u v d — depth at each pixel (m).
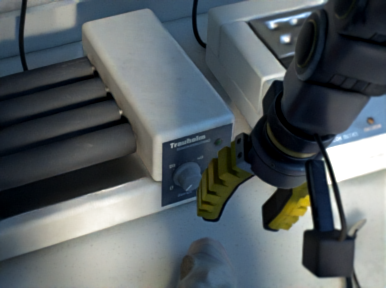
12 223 0.700
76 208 0.714
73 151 0.715
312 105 0.457
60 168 0.714
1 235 0.694
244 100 0.855
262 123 0.521
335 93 0.447
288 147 0.495
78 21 0.989
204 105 0.730
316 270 0.440
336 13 0.401
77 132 0.750
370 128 0.767
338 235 0.445
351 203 0.782
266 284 0.706
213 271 0.652
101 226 0.738
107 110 0.758
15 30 0.962
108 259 0.730
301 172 0.506
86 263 0.727
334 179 0.452
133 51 0.799
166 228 0.759
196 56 0.982
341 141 0.757
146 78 0.763
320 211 0.459
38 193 0.728
